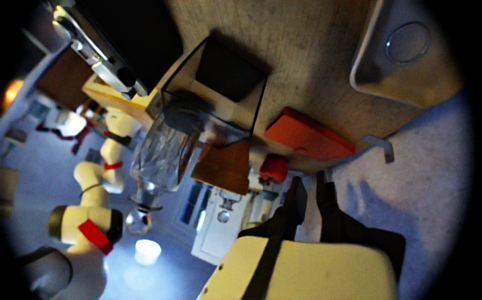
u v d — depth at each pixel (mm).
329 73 94
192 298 1321
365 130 132
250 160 472
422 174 67
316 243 52
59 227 140
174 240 2979
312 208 349
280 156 336
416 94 51
